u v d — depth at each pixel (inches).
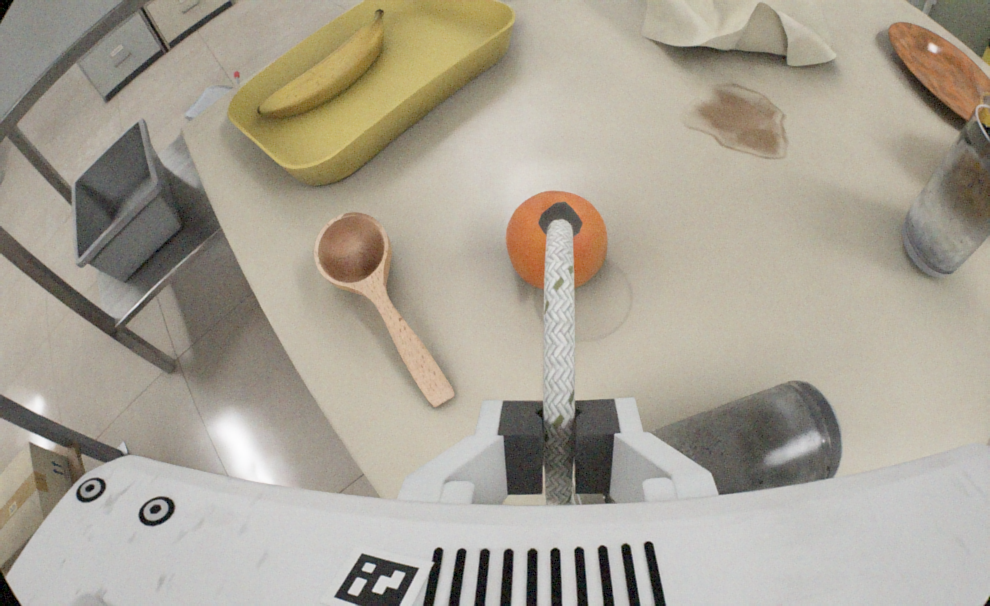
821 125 14.60
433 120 16.37
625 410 4.44
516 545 2.59
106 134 74.22
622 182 14.22
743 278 12.36
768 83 15.76
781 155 14.12
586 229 11.37
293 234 14.87
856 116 14.70
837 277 11.97
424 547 2.60
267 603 2.12
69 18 18.66
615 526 2.66
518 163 14.98
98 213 42.37
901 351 10.67
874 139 14.12
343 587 2.28
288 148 16.68
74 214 37.05
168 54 84.65
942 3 49.02
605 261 13.09
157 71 81.66
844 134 14.33
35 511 25.81
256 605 2.10
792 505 2.55
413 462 11.26
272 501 2.92
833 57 15.20
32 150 33.90
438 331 12.74
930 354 10.43
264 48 74.84
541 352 12.16
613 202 13.92
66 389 47.64
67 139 79.20
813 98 15.26
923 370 10.29
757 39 15.71
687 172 14.15
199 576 2.22
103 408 45.67
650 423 11.02
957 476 2.27
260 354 46.42
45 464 29.94
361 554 2.52
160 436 43.35
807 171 13.73
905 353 10.62
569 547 2.54
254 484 3.11
